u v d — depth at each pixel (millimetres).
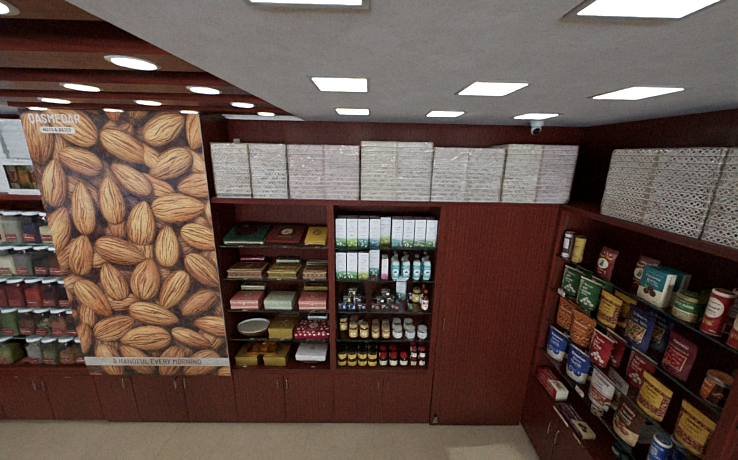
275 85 1100
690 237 1278
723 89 1021
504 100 1303
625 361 1940
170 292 2235
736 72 822
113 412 2547
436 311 2338
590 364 1945
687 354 1303
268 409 2560
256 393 2516
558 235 2147
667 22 531
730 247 1142
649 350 1776
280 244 2234
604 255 1764
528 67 815
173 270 2190
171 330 2317
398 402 2559
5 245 2235
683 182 1392
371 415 2591
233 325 2469
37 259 2261
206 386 2491
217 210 2176
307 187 2243
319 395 2530
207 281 2216
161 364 2395
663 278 1402
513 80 958
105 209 2067
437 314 2345
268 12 524
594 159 2252
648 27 553
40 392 2485
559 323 2219
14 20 744
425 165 2065
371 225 2201
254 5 490
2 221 2146
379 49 698
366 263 2276
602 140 2177
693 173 1274
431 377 2497
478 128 2334
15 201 2420
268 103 1514
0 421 2589
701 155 1244
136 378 2462
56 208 2061
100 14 545
